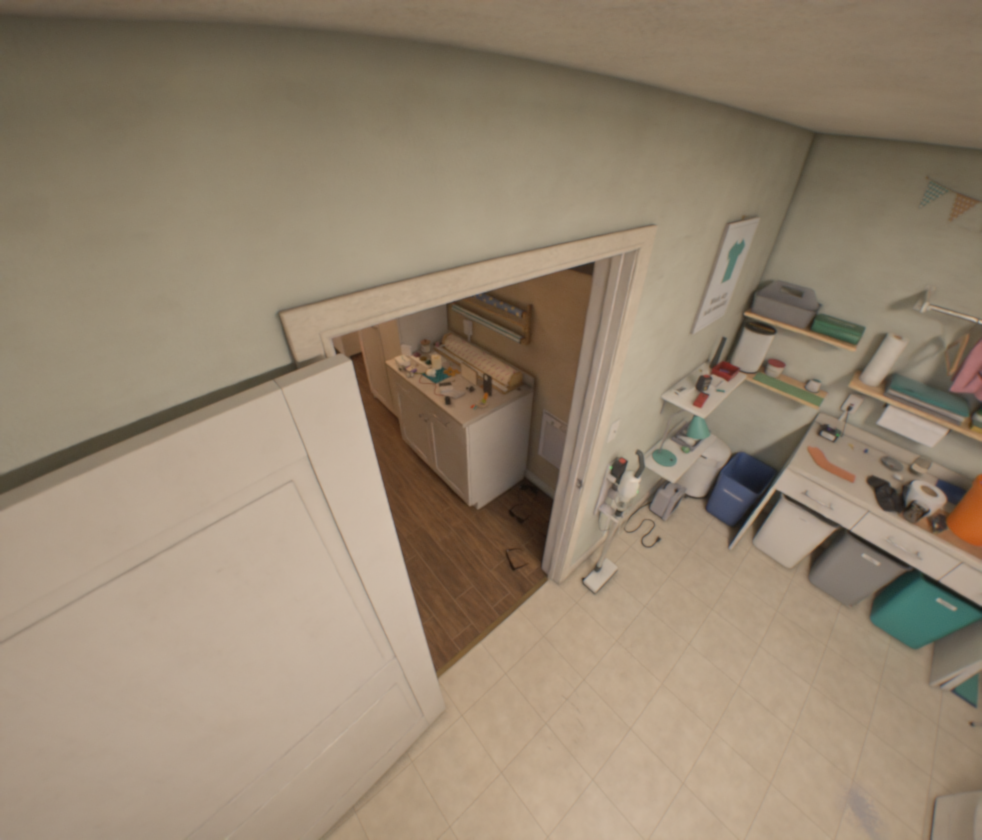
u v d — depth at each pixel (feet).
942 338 5.392
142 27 1.018
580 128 2.417
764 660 6.353
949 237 4.890
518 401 8.160
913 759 4.946
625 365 4.710
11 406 1.231
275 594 2.125
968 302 4.986
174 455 1.408
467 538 8.596
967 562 4.726
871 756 5.052
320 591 2.406
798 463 6.371
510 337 7.986
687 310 5.273
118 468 1.276
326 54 1.380
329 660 2.833
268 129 1.387
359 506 2.321
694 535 8.579
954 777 4.704
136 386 1.497
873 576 6.400
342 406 1.906
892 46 1.154
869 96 2.109
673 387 6.464
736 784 4.972
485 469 8.591
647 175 3.150
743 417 8.637
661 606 7.257
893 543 5.419
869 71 1.533
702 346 6.597
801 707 5.707
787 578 7.619
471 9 1.171
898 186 5.124
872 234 5.619
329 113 1.494
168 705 1.870
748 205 5.029
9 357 1.171
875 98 2.142
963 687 5.595
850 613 6.922
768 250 6.723
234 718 2.310
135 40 1.023
